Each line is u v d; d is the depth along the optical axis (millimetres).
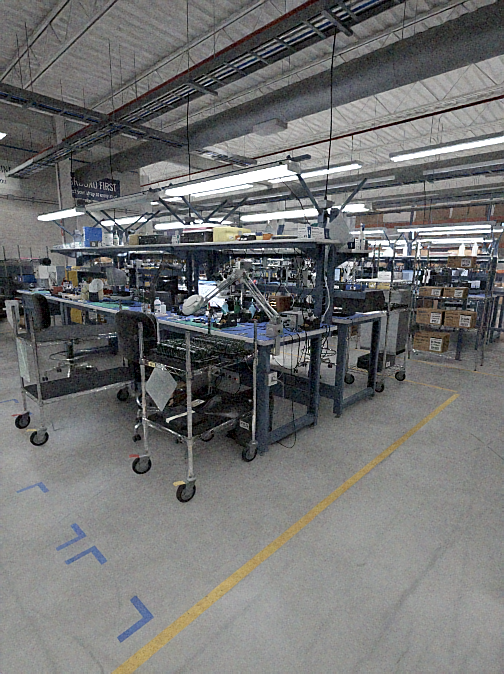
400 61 3742
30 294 5656
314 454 2723
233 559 1752
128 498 2189
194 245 3663
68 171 7266
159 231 24204
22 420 3044
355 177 9421
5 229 8622
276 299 3084
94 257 6755
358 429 3146
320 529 1957
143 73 6368
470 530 1969
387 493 2274
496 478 2455
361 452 2763
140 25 5193
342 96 4299
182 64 6194
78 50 5803
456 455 2742
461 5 4538
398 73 3818
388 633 1414
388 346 5756
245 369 4092
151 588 1591
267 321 3204
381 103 6920
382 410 3564
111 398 3769
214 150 6550
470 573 1695
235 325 2939
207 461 2606
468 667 1301
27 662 1296
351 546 1843
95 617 1460
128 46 5704
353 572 1689
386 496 2244
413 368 5027
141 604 1517
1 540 1851
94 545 1825
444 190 11126
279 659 1315
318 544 1853
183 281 4573
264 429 2627
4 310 8472
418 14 4885
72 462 2569
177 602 1528
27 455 2653
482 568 1724
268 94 4943
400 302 5543
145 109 4463
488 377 4673
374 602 1542
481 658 1331
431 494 2271
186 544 1840
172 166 12669
